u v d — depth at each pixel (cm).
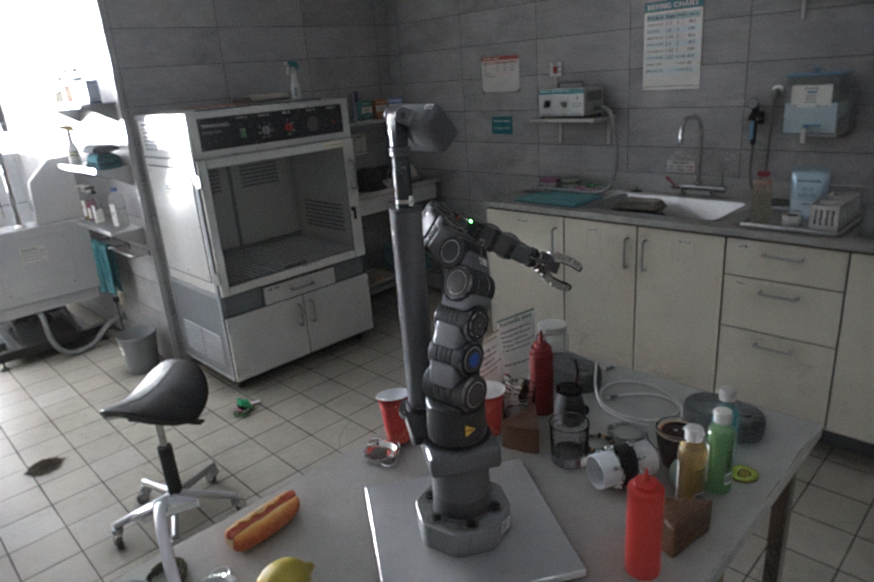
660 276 285.6
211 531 117.4
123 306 434.2
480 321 98.8
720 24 293.1
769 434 133.7
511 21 374.1
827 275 236.0
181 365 240.7
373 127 458.7
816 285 239.7
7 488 274.9
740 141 301.4
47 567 225.8
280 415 319.4
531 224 330.1
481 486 105.1
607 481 116.6
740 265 258.4
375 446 138.8
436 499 107.4
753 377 267.6
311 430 303.3
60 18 365.2
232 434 305.1
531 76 375.0
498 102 397.8
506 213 340.2
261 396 340.6
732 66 294.5
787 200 289.7
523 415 136.0
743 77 292.5
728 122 302.9
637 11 319.1
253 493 259.3
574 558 102.2
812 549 207.2
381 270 465.1
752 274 255.9
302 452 285.7
